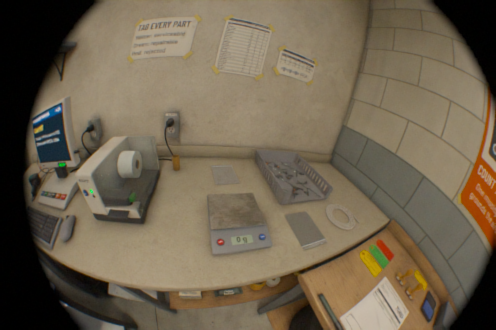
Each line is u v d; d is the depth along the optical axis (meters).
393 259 0.410
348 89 0.770
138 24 0.235
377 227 0.525
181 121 0.597
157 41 0.340
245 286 0.843
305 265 0.349
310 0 0.380
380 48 0.498
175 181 0.513
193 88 0.535
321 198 0.615
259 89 0.637
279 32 0.487
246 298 0.765
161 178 0.504
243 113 0.681
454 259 0.169
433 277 0.241
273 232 0.429
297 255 0.372
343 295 0.297
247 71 0.567
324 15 0.449
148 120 0.527
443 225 0.289
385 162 0.638
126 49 0.286
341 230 0.483
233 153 0.765
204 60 0.480
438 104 0.293
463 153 0.205
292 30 0.491
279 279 0.888
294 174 0.763
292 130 0.822
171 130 0.558
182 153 0.665
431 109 0.339
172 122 0.523
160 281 0.216
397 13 0.237
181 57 0.434
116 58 0.283
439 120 0.310
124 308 0.415
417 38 0.235
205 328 0.586
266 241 0.376
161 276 0.227
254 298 0.775
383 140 0.641
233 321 0.692
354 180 0.844
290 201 0.568
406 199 0.511
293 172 0.780
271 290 0.849
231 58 0.510
